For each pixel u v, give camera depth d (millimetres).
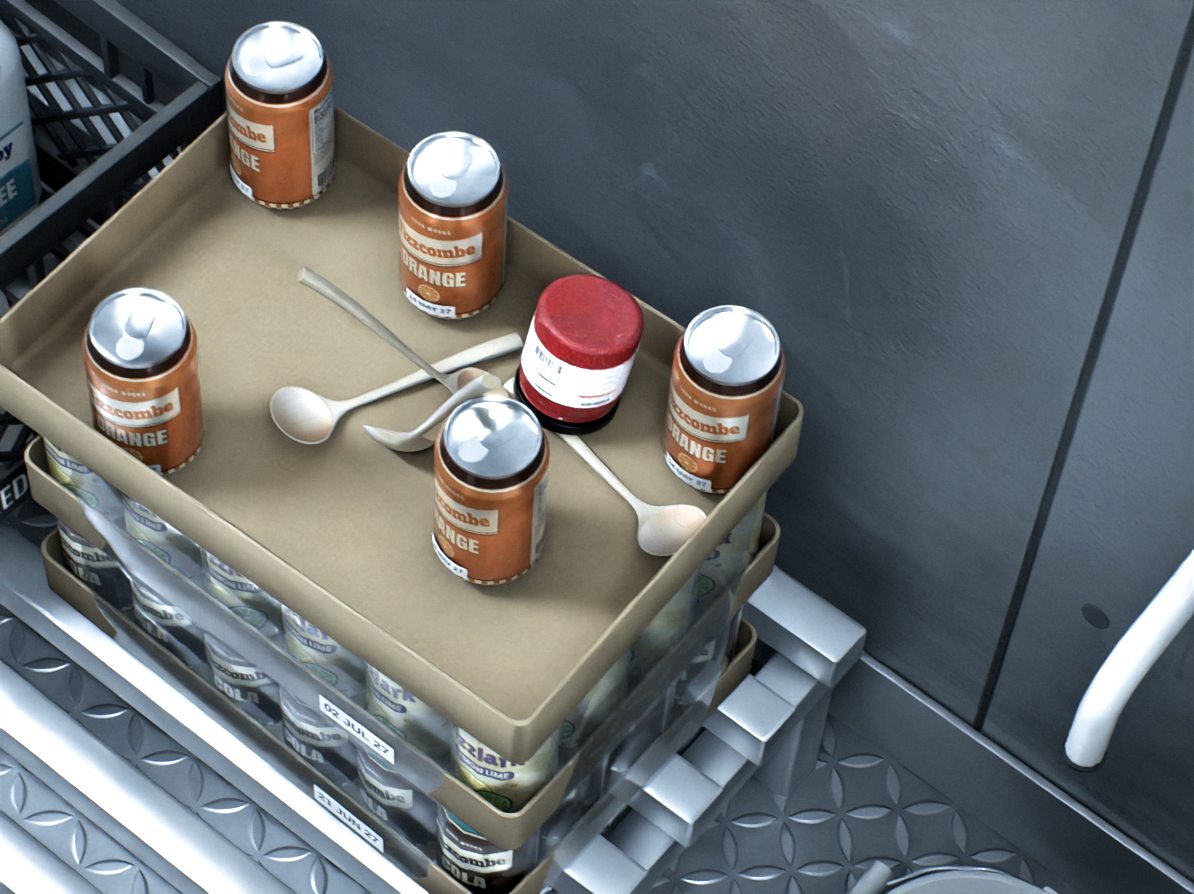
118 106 2195
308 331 2000
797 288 2056
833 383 2104
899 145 1882
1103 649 2103
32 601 2183
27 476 2194
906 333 2009
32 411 1930
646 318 1972
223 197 2053
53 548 2165
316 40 1969
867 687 2331
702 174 2041
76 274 1979
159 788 2111
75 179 2029
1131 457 1938
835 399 2115
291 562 1908
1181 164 1727
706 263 2108
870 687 2328
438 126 2219
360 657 1873
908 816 2354
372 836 2068
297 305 2010
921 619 2233
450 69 2158
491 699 1864
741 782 2205
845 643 2195
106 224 1978
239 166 2020
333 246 2036
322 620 1870
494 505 1818
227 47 2343
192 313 2003
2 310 2085
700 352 1859
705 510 1942
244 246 2033
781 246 2036
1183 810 2173
